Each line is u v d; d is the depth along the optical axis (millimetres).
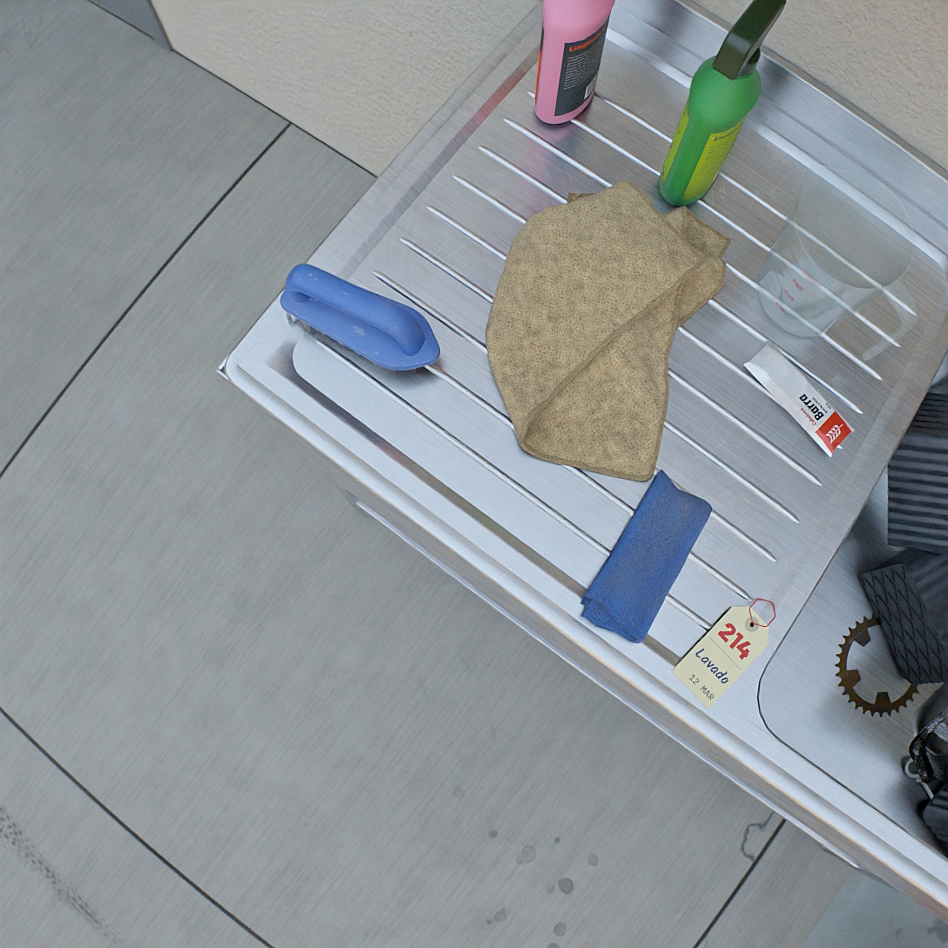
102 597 1683
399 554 1705
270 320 852
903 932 1534
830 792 757
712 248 872
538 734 1632
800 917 1550
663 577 785
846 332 861
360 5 1306
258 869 1572
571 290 830
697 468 830
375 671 1657
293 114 1869
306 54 1573
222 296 1819
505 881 1571
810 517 820
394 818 1597
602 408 834
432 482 821
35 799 1592
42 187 1882
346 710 1641
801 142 902
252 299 1818
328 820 1595
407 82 1437
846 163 897
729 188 894
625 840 1588
